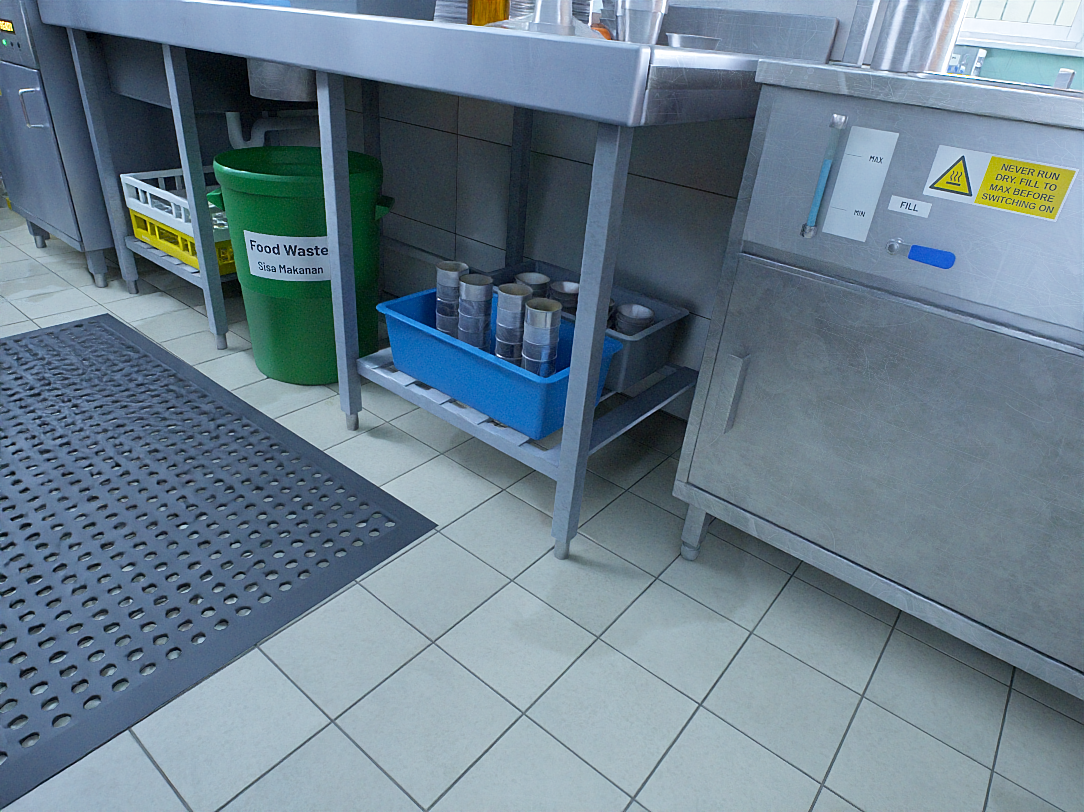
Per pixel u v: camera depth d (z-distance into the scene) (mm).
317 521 1337
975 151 794
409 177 2178
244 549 1250
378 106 2060
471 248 2114
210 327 1932
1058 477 860
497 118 1875
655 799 918
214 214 2088
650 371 1599
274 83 1511
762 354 1061
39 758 878
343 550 1285
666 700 1060
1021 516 904
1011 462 889
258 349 1812
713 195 1563
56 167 2050
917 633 1231
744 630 1202
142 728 936
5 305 2091
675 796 925
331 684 1029
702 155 1546
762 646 1173
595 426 1384
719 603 1255
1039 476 874
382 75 1097
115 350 1897
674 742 999
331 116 1281
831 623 1235
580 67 870
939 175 826
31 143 2119
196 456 1486
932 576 1012
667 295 1733
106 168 2043
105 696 963
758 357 1067
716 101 1011
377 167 1802
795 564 1369
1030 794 969
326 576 1214
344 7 1222
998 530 929
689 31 1441
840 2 1270
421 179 2147
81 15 1689
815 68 851
